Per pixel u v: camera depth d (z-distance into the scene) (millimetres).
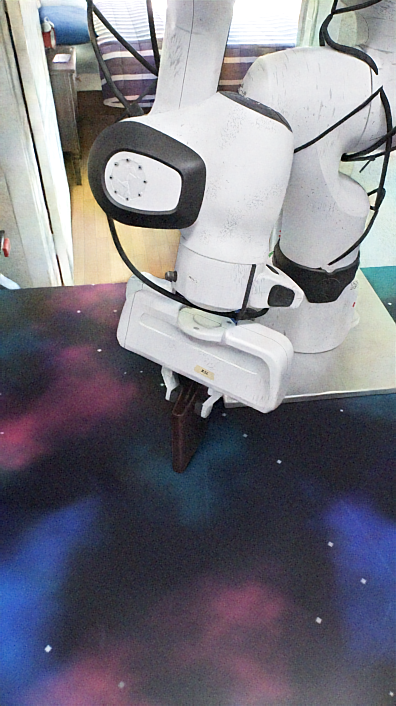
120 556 533
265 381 496
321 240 638
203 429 637
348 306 744
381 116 536
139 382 719
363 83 519
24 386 709
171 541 546
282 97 516
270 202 433
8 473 605
